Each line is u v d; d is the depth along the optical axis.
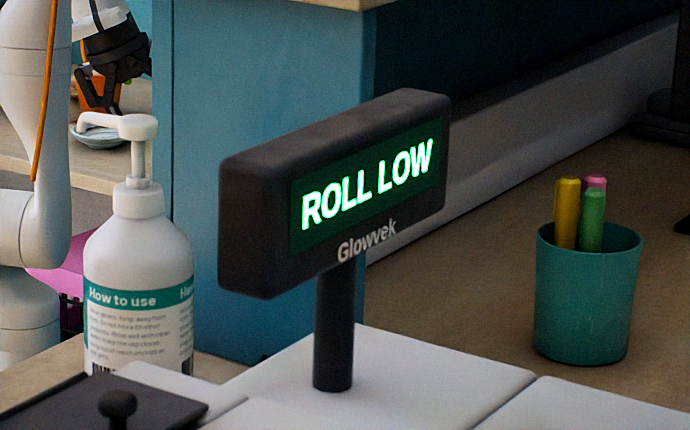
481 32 1.639
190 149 1.235
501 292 1.423
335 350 0.903
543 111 1.719
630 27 1.968
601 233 1.259
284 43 1.164
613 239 1.315
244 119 1.201
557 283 1.265
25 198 1.981
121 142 2.432
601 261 1.248
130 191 1.140
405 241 1.518
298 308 1.221
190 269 1.162
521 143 1.689
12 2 1.918
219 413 0.793
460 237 1.550
